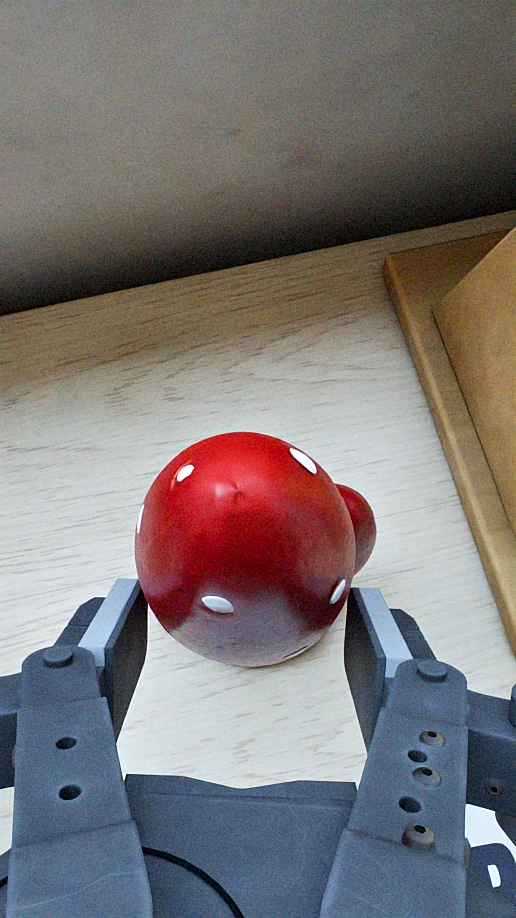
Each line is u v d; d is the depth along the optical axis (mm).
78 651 110
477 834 223
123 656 124
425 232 307
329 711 239
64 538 263
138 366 287
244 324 293
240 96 238
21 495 269
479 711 105
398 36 229
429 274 283
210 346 290
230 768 233
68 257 302
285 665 244
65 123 232
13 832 63
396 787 72
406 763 76
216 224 303
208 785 81
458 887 56
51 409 282
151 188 272
